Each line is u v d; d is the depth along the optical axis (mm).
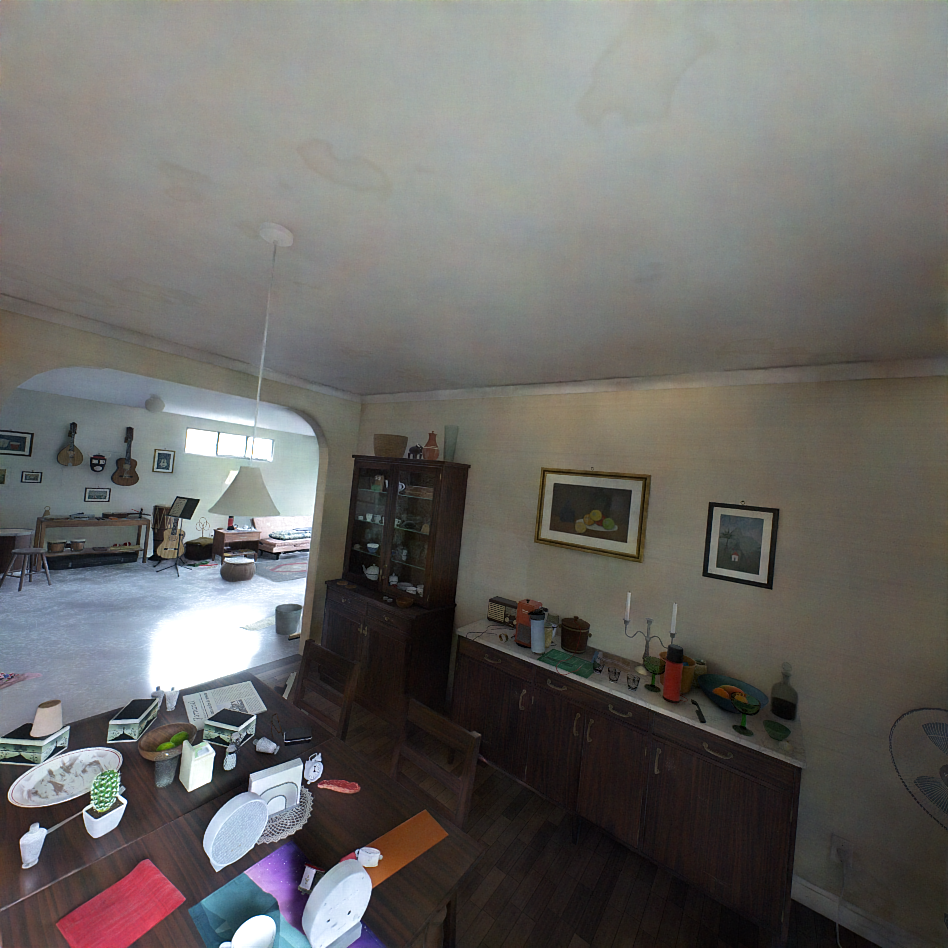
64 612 4359
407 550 3602
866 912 1813
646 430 2521
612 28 651
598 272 1375
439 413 3538
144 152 1029
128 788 1300
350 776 1445
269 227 1276
